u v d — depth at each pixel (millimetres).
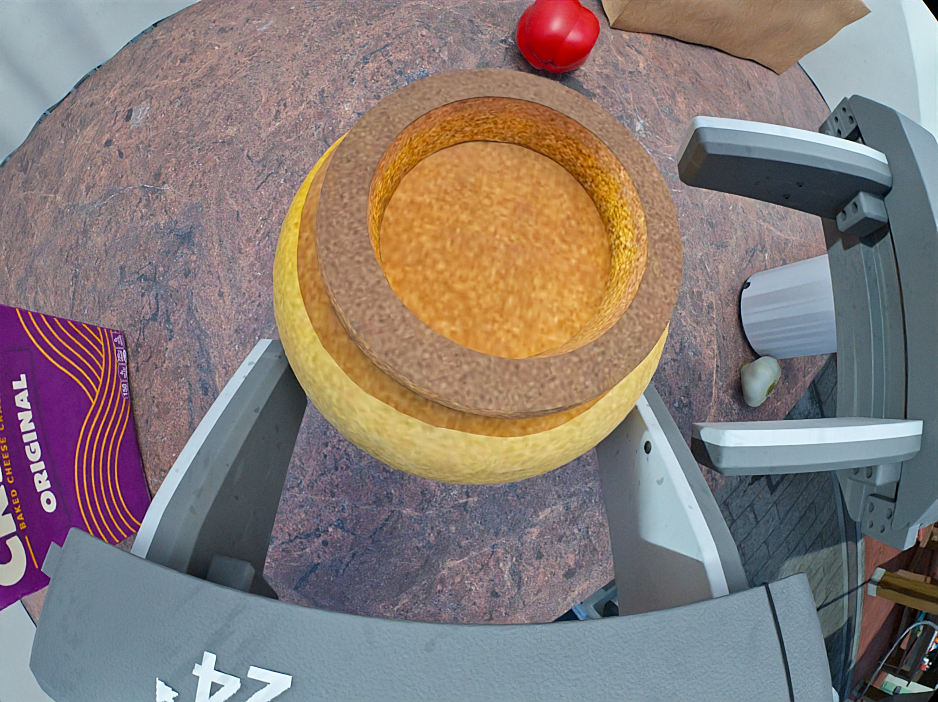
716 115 361
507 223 61
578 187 63
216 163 284
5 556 86
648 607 59
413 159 58
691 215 341
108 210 266
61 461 162
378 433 61
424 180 60
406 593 286
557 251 62
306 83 298
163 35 278
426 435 60
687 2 281
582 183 63
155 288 272
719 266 342
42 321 161
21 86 177
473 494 298
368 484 288
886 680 1667
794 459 59
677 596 51
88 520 172
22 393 137
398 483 291
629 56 348
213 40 287
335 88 302
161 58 277
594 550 308
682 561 53
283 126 294
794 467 59
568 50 282
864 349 75
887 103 287
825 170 61
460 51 320
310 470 283
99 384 216
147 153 274
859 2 152
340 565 281
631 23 334
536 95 53
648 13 314
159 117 276
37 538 120
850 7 174
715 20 301
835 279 89
